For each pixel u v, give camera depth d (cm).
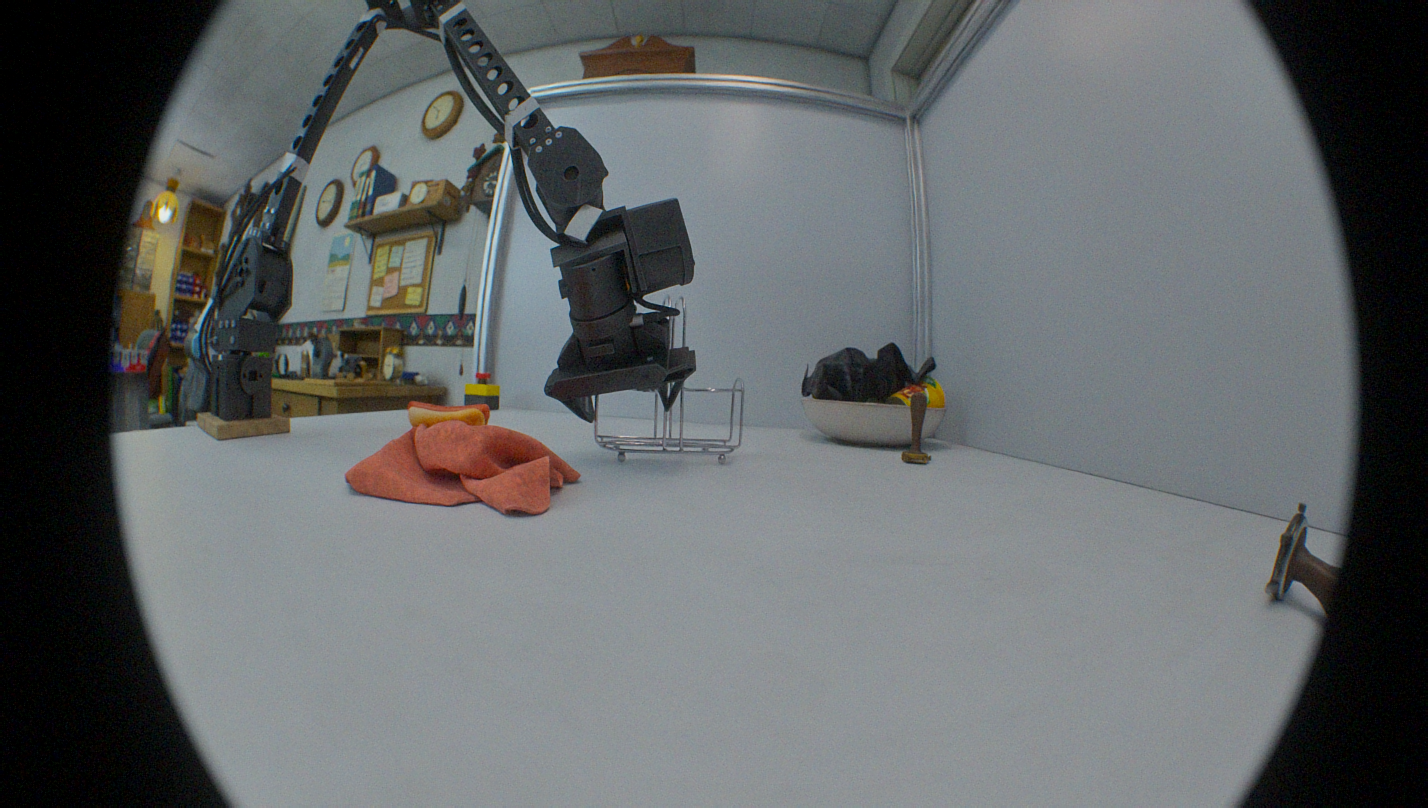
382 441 35.4
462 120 143.4
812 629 13.7
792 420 102.8
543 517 23.0
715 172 101.3
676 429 82.7
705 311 101.8
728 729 8.5
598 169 32.7
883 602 15.6
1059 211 49.1
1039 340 57.4
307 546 10.5
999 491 36.3
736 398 102.3
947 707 8.7
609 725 8.1
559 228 32.0
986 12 52.1
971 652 11.1
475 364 95.9
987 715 7.9
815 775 6.9
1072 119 41.0
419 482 22.9
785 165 101.9
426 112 136.8
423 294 143.5
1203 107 14.3
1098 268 41.7
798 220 102.2
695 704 9.4
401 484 20.1
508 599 13.1
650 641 12.3
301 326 138.4
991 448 71.2
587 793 5.8
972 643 11.7
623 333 37.3
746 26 141.9
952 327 89.0
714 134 101.1
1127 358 36.9
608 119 100.0
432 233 142.7
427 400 137.0
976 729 7.5
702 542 22.3
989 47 58.4
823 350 102.9
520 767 5.9
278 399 79.6
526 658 10.0
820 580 18.0
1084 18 29.3
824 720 8.8
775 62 151.1
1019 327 63.2
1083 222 43.7
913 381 71.6
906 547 22.2
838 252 102.7
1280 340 10.3
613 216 33.6
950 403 89.1
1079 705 6.8
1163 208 26.9
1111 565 15.2
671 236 35.0
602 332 35.7
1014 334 64.8
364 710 5.2
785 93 98.4
